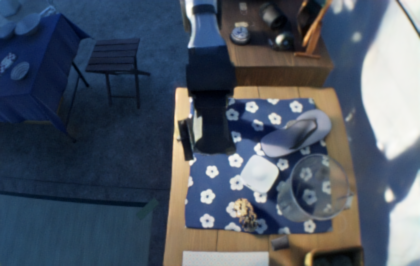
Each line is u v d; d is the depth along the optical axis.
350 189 0.579
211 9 0.437
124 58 1.542
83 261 1.483
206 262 0.642
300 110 0.734
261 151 0.730
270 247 0.608
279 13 0.761
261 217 0.651
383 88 0.545
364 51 0.629
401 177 0.459
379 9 0.481
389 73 0.505
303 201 0.624
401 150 0.470
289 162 0.684
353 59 0.738
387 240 0.485
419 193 0.375
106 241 1.495
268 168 0.678
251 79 0.869
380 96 0.567
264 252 0.599
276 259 0.588
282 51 0.781
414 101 0.408
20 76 1.305
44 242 1.617
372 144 0.631
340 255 0.505
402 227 0.427
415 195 0.392
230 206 0.696
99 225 1.554
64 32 1.509
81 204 1.654
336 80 0.883
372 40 0.559
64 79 1.505
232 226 0.670
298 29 0.778
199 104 0.407
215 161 0.768
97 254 1.476
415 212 0.382
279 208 0.623
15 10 3.096
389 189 0.518
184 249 0.688
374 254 0.533
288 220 0.619
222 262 0.627
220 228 0.679
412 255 0.346
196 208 0.727
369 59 0.598
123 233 1.486
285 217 0.626
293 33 0.778
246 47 0.837
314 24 0.629
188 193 0.754
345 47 0.765
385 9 0.453
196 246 0.681
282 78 0.822
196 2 0.463
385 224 0.516
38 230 1.668
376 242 0.542
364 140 0.684
